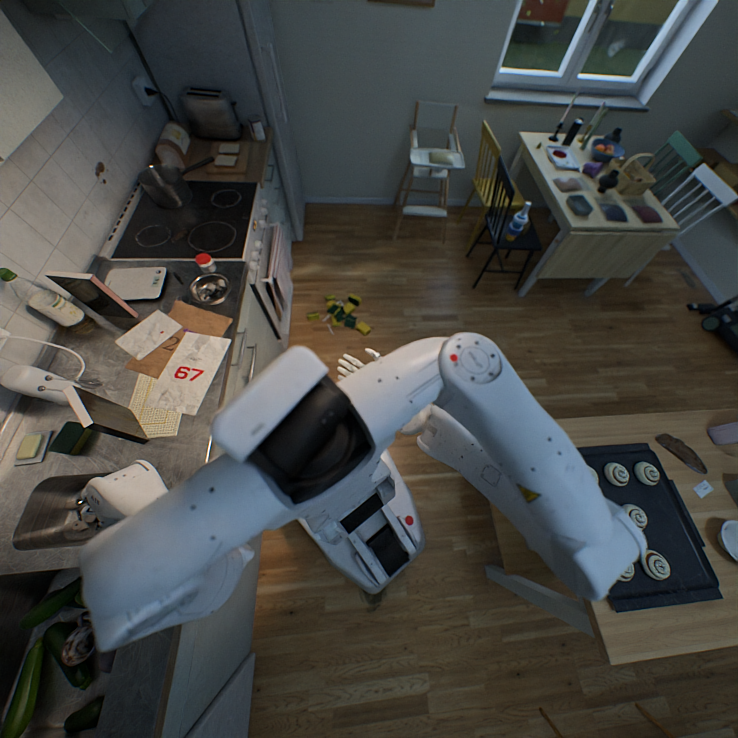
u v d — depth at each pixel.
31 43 0.970
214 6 1.349
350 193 2.834
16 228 0.906
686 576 0.844
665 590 0.820
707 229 2.712
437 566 1.549
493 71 2.100
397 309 2.333
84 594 0.264
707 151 2.567
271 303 1.648
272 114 1.730
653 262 2.840
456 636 1.422
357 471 0.408
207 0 1.332
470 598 1.496
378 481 0.575
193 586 0.307
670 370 2.256
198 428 0.918
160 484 0.615
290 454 0.276
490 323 2.338
